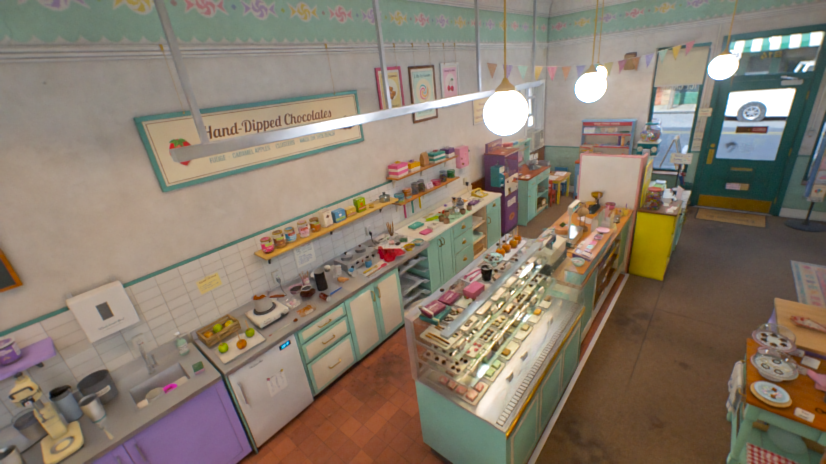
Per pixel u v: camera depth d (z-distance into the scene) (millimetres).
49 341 2163
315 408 3205
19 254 2069
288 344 2874
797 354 2292
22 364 1985
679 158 6061
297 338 2953
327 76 3413
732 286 4204
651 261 4441
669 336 3572
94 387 2267
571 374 3105
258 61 2901
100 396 2303
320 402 3260
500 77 5900
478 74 3332
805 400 2009
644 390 3030
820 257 4566
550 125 7591
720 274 4448
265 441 2951
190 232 2740
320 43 3295
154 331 2665
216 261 2920
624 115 6642
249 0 2768
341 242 3902
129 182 2400
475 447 2268
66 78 2088
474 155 5710
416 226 4486
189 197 2692
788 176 5499
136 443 2155
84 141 2195
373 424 2994
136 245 2492
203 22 2562
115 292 2348
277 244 3143
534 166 6463
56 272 2203
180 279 2738
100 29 2161
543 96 7324
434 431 2537
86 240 2284
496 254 2774
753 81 5391
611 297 4246
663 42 5905
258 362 2697
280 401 2916
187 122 2585
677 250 5084
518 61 6277
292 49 3079
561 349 2617
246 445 2741
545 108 7532
